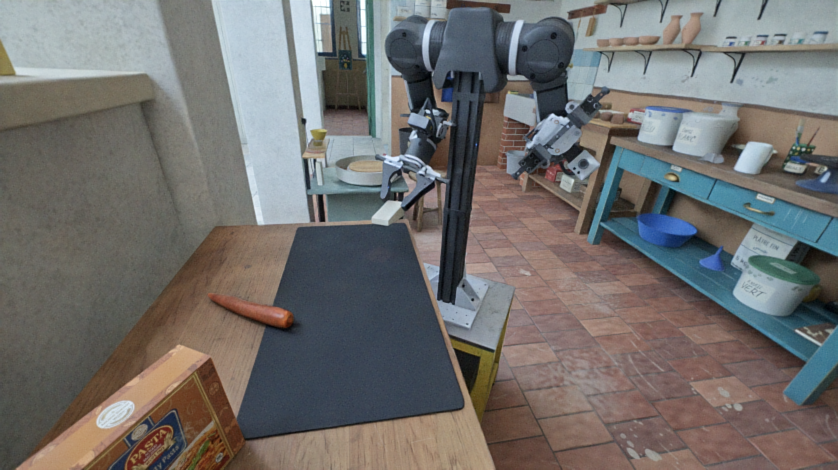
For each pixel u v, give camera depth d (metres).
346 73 8.057
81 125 0.522
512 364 1.462
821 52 1.636
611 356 1.527
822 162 1.259
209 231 0.817
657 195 2.571
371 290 0.589
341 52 7.680
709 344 1.620
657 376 1.436
